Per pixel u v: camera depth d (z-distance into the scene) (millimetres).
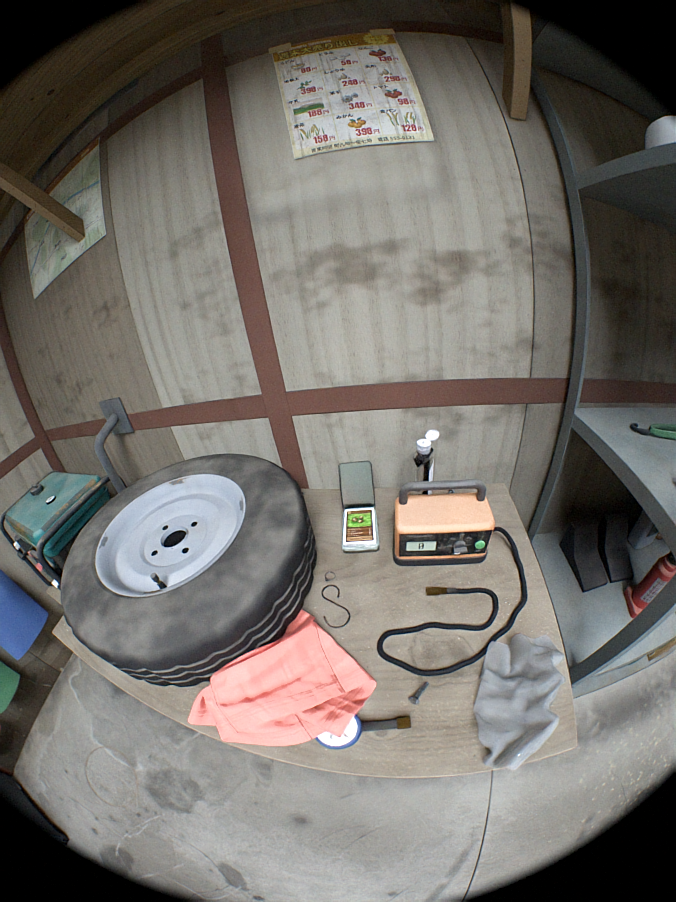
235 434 706
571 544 537
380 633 369
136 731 564
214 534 467
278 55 195
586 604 424
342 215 411
